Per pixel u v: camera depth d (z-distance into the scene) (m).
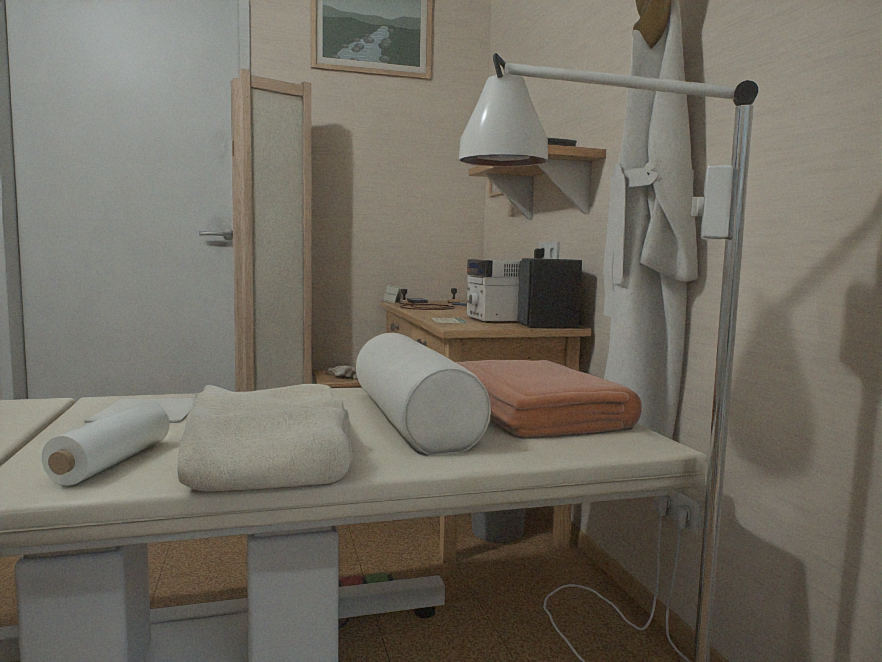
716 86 1.065
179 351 2.920
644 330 1.633
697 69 1.568
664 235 1.548
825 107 1.214
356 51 2.827
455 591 1.871
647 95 1.573
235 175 2.552
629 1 1.854
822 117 1.220
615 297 1.623
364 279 2.966
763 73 1.363
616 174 1.619
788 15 1.296
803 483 1.272
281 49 2.748
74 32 2.655
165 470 1.071
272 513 1.008
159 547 2.100
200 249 2.890
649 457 1.199
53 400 1.525
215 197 2.879
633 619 1.749
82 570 1.159
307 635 1.289
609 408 1.349
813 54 1.239
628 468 1.176
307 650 1.293
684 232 1.516
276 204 2.529
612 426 1.357
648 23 1.550
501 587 1.899
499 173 2.448
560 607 1.800
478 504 1.104
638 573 1.839
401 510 1.067
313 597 1.283
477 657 1.570
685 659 1.574
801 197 1.270
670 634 1.683
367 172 2.909
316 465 1.003
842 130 1.179
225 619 1.560
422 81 2.925
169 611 1.580
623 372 1.598
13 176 2.652
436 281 3.060
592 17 2.062
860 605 1.153
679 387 1.628
